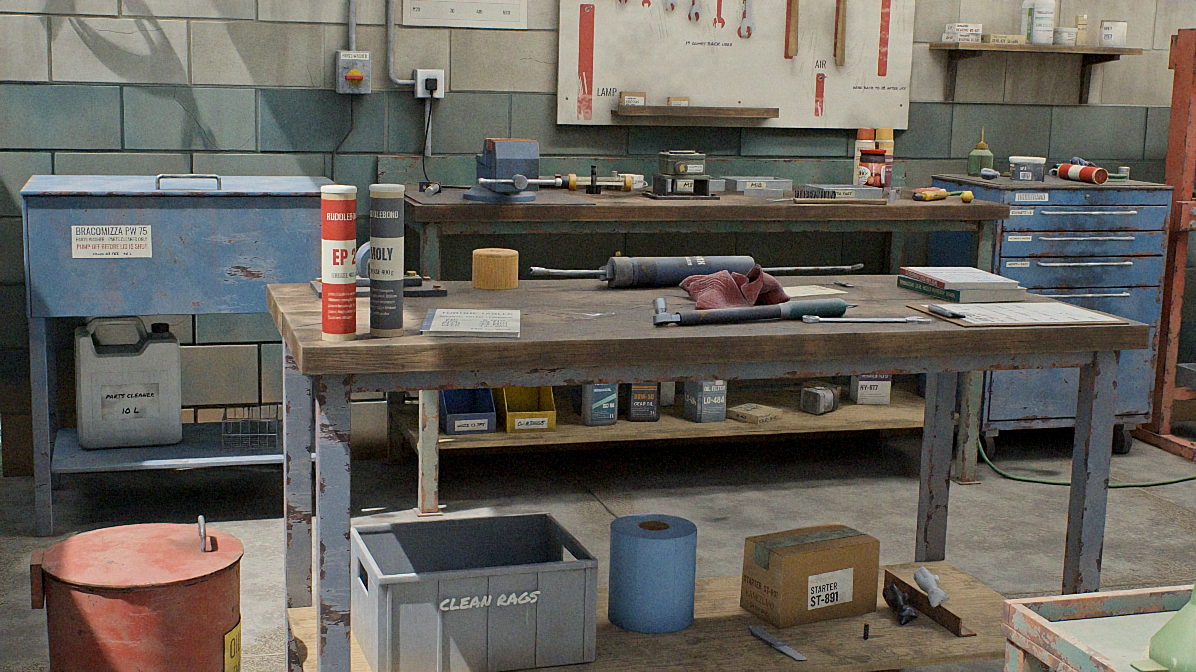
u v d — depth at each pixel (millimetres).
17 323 4666
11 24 4513
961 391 4926
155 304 4131
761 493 4770
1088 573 2896
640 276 3059
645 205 4430
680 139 5164
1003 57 5456
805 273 5386
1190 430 5781
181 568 2599
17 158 4586
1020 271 5066
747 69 5147
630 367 2570
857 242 5417
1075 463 2890
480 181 4168
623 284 3058
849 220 4673
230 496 4582
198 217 4123
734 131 5214
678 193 4743
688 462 5118
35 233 4013
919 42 5355
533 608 2753
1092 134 5611
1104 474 2867
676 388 5323
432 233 4307
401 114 4886
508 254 3004
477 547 3015
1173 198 5389
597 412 4718
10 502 4462
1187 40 5297
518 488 4752
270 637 3486
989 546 4299
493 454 5152
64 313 4069
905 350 2658
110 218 4060
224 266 4165
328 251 2391
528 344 2463
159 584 2543
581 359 2493
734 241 5289
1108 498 4821
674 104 5034
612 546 3000
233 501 4532
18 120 4567
